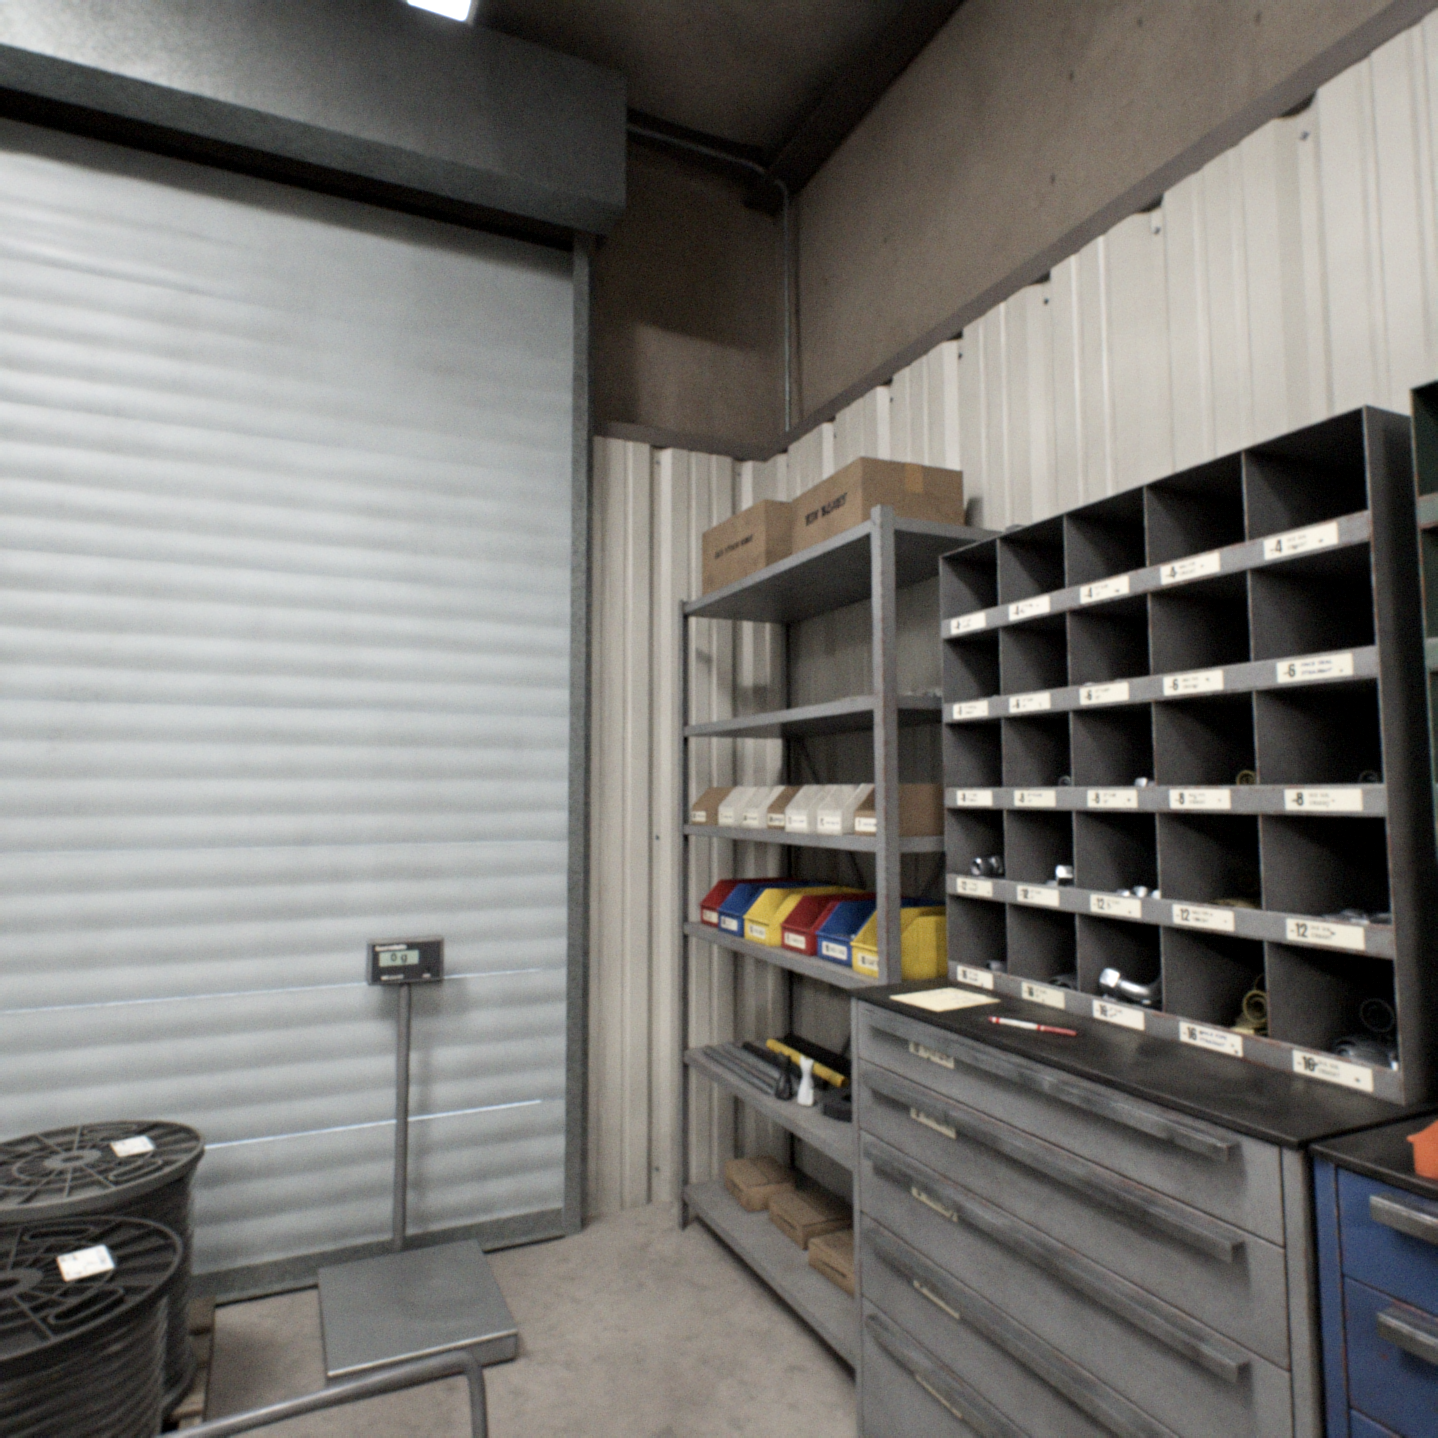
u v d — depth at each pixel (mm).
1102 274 2029
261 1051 2563
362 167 2749
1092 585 1623
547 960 2907
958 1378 1542
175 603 2586
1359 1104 1161
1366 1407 975
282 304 2773
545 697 2983
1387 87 1508
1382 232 1508
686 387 3440
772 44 3012
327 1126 2619
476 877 2844
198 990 2522
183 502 2618
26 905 2382
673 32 2977
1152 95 2061
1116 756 1701
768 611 2968
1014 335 2265
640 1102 3064
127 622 2530
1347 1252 997
